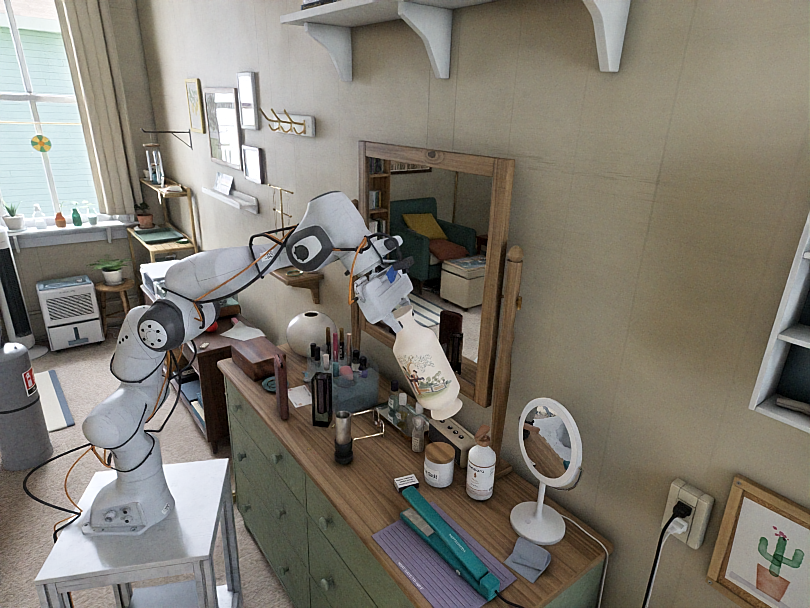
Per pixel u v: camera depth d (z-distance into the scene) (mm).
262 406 1725
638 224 1051
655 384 1088
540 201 1233
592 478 1269
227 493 1705
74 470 2643
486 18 1262
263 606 1960
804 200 831
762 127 856
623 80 1022
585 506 1304
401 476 1419
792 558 939
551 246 1232
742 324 934
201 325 1238
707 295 971
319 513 1479
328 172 2025
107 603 1968
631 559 1225
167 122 3750
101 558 1336
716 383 990
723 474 1014
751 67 854
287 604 1969
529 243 1284
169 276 1170
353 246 1049
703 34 899
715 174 923
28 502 2439
